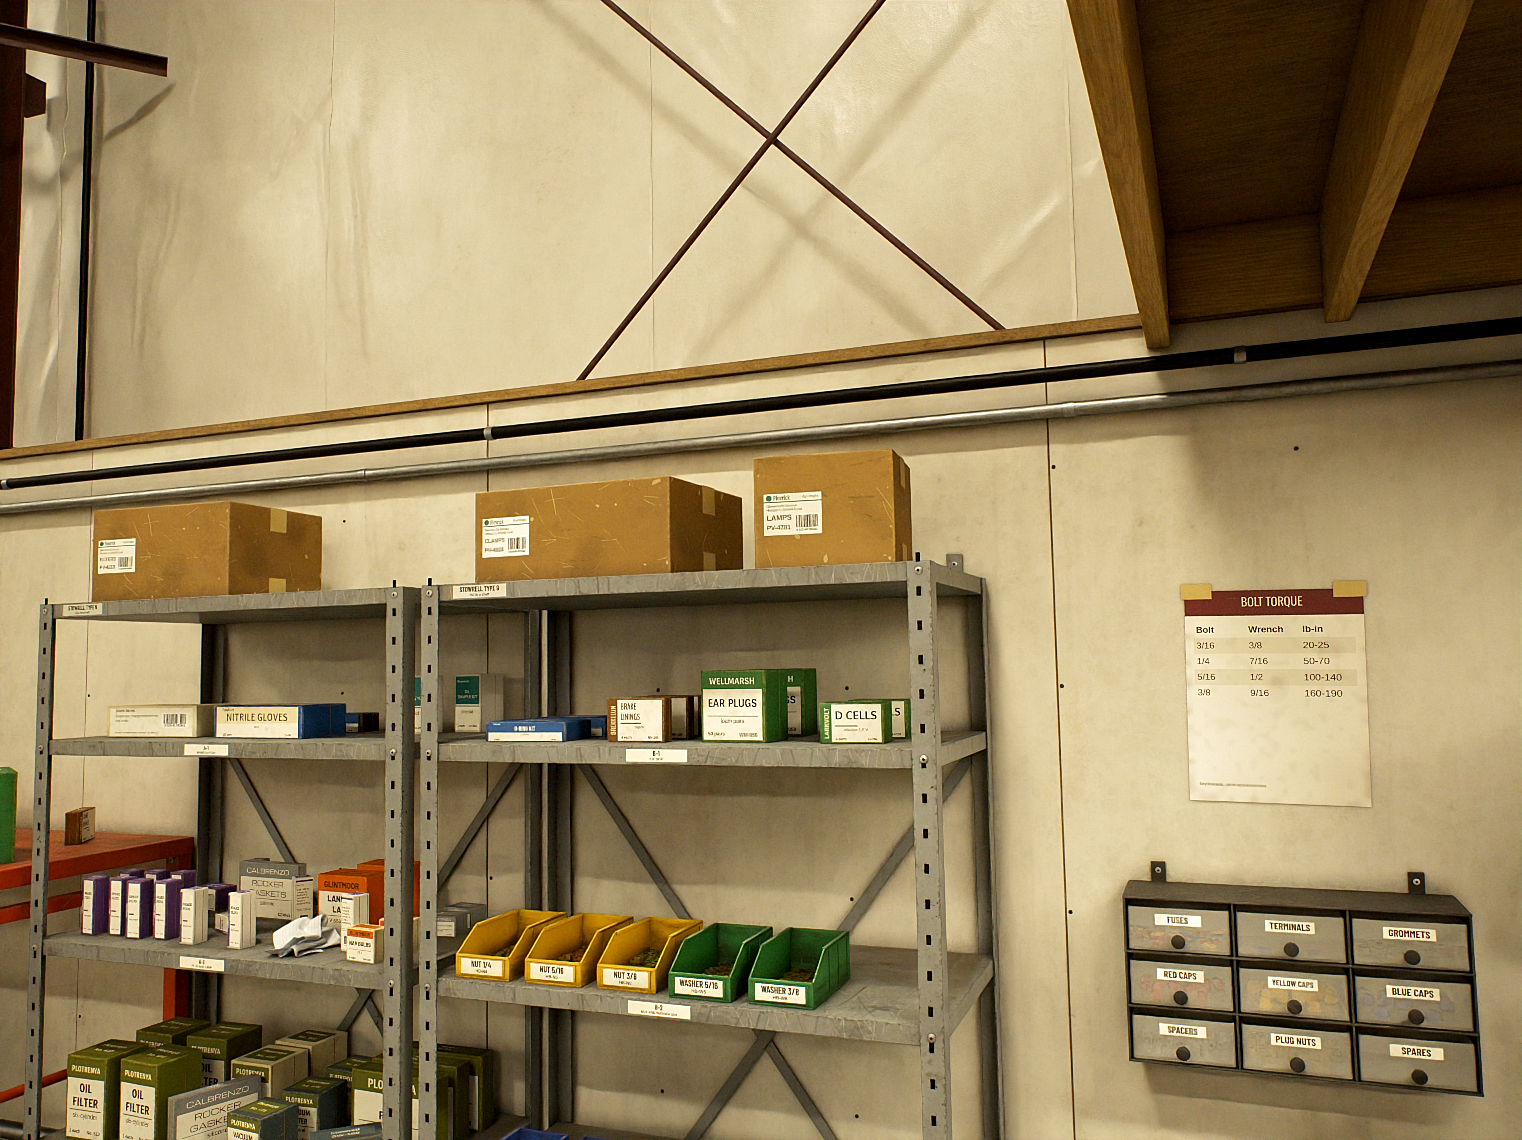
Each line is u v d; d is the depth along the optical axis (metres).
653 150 3.435
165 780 2.858
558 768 2.442
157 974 2.825
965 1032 2.115
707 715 1.950
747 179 3.315
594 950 1.967
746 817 2.298
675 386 2.421
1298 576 1.967
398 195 3.756
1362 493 1.940
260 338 3.943
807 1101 2.207
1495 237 1.858
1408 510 1.913
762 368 2.338
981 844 2.113
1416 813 1.880
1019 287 3.008
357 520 2.697
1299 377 1.987
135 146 4.223
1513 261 1.847
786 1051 2.236
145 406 4.108
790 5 3.297
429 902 2.008
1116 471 2.087
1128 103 1.156
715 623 2.351
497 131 3.628
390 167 3.779
